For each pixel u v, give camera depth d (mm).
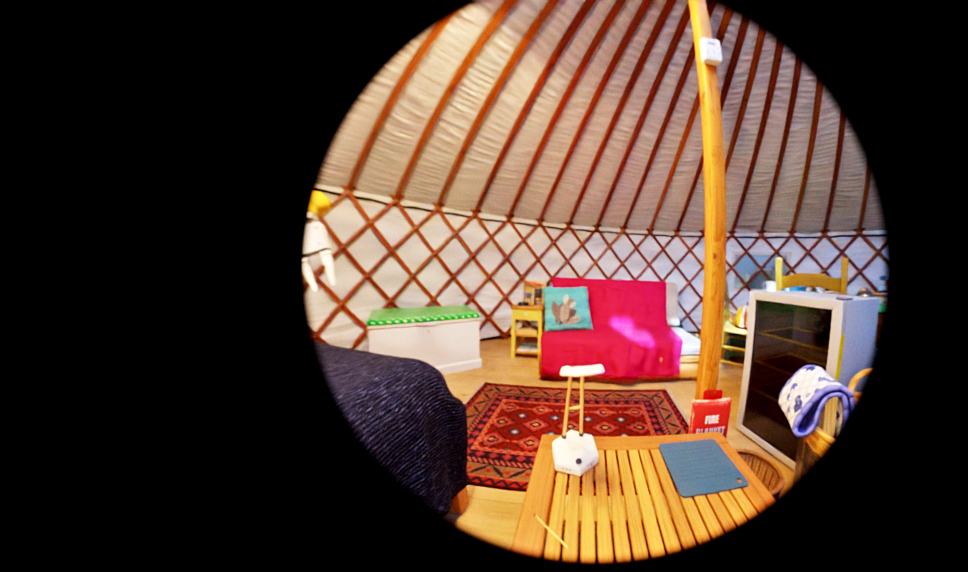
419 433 503
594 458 512
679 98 1749
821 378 563
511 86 1474
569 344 1804
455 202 2372
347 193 1604
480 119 1595
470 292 2622
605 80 1558
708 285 744
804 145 1833
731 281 3267
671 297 2492
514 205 2663
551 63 1370
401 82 1122
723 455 528
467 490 771
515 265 2957
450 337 1817
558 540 324
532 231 3014
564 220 3182
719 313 728
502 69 1345
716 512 373
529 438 1137
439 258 2338
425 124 1487
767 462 637
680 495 421
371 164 1555
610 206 3018
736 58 1379
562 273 3255
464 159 1923
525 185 2468
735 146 2079
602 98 1726
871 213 2067
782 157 1993
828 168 1915
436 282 2350
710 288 730
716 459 517
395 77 1105
